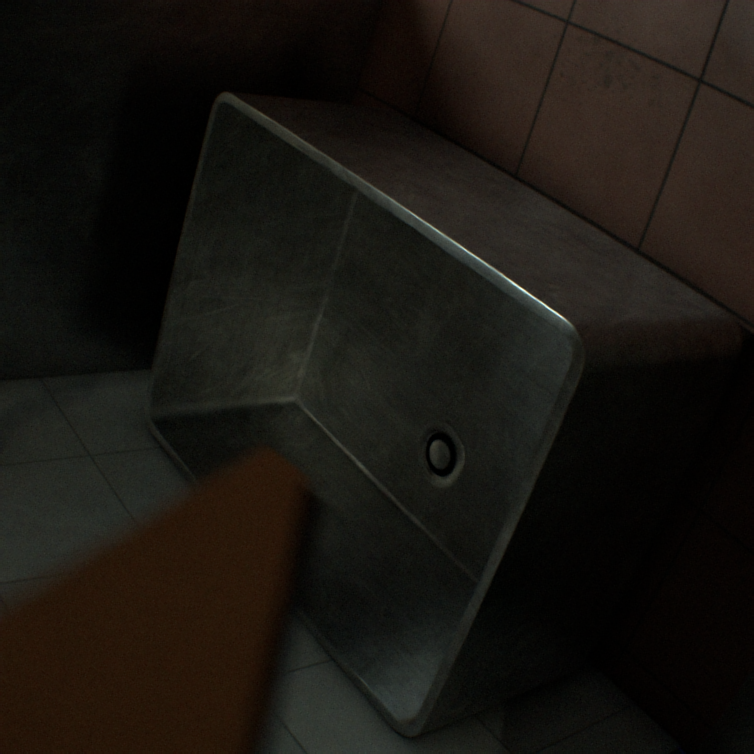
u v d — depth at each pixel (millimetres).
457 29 1252
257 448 1336
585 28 1094
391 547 1226
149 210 1324
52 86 1143
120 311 1381
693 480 1034
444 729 993
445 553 1244
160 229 1350
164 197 1327
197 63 1246
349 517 1258
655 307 870
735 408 988
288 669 1011
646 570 1087
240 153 1196
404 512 1299
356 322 1352
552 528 870
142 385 1421
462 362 1205
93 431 1285
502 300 1148
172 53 1217
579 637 1041
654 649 1081
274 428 1393
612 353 786
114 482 1204
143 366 1455
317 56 1348
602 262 941
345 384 1379
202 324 1300
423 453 1266
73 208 1252
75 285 1314
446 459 1232
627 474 903
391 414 1310
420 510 1280
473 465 1202
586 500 880
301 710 964
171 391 1328
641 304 865
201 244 1234
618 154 1079
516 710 1046
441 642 1093
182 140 1296
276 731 929
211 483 55
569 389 776
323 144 1025
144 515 1166
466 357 1199
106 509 1153
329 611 1088
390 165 1024
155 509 1183
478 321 1179
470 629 881
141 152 1269
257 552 52
